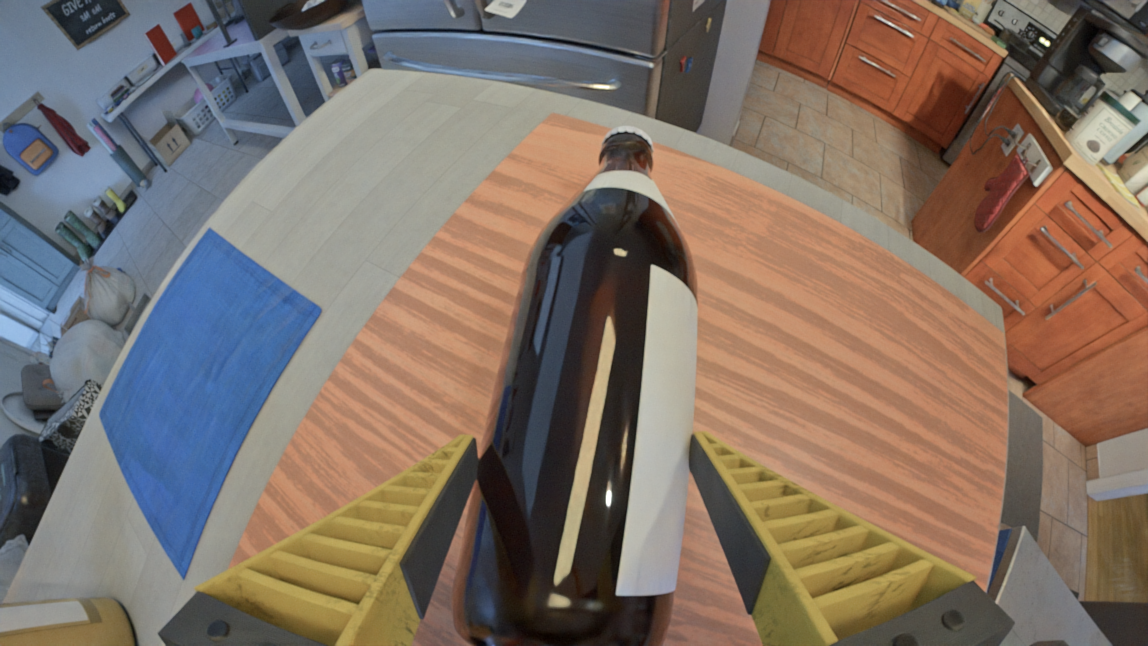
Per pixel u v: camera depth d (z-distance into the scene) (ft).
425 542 0.247
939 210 3.965
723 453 0.365
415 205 0.794
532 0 2.273
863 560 0.181
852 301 0.682
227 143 6.315
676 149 0.863
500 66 2.953
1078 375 2.564
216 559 0.465
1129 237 1.364
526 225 0.754
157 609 0.389
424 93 1.008
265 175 0.897
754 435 0.579
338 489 0.542
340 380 0.621
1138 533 2.165
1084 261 1.857
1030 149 1.940
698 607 0.472
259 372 0.626
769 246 0.735
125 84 4.374
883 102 5.734
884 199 5.057
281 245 0.767
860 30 4.806
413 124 0.934
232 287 0.716
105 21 3.342
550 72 2.829
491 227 0.754
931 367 0.618
